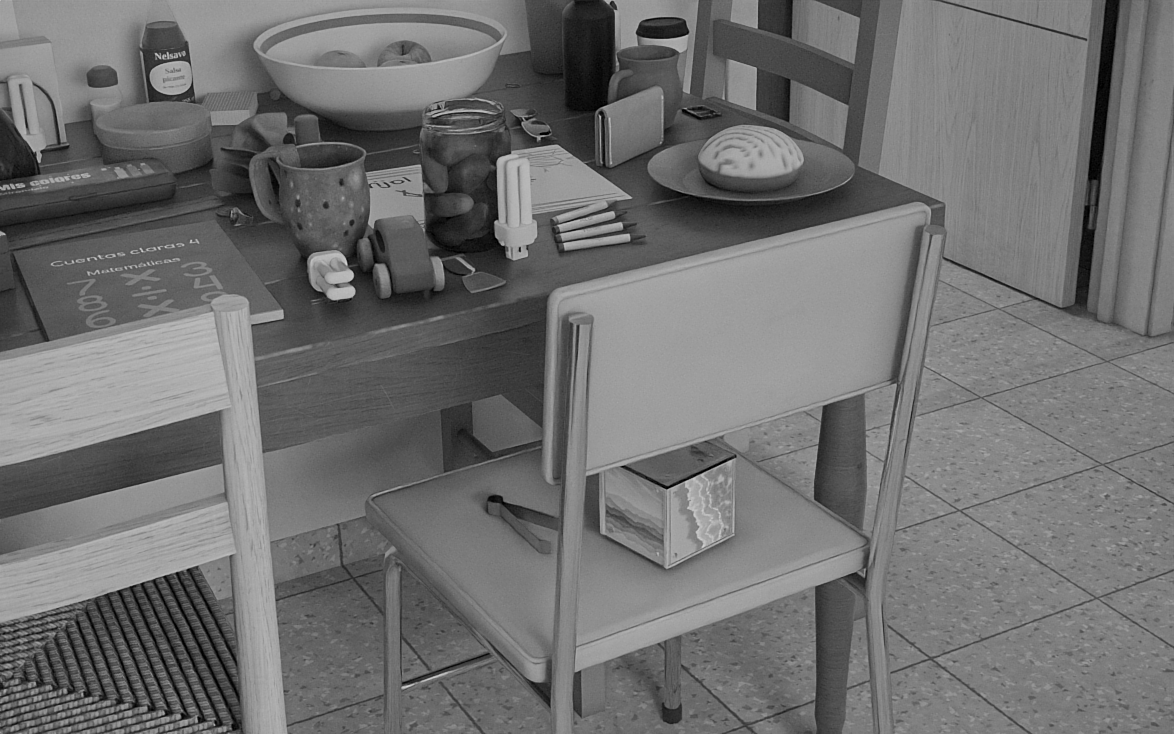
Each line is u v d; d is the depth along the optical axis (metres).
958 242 3.669
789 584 1.728
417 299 1.627
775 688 2.320
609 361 1.457
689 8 2.585
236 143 1.960
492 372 1.708
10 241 1.790
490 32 2.205
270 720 1.483
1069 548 2.630
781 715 2.266
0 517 1.516
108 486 1.554
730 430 1.580
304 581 2.598
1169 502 2.751
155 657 1.622
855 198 1.856
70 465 1.530
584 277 1.668
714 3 2.410
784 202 1.843
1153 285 3.298
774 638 2.429
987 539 2.661
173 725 1.527
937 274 1.579
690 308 1.475
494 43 2.186
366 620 2.497
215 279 1.657
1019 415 3.044
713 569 1.728
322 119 2.181
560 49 2.330
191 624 1.669
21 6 2.126
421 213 1.845
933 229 1.564
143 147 1.965
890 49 2.126
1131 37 3.179
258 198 1.737
